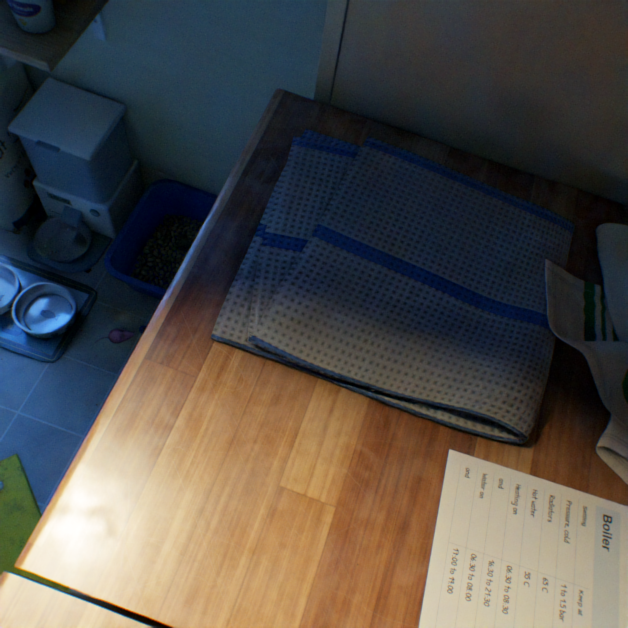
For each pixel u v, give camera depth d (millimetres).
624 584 402
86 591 364
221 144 1355
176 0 1078
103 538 378
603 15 428
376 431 429
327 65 538
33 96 1313
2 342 1370
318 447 419
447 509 410
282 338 435
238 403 427
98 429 407
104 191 1385
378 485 412
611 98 477
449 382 431
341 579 383
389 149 527
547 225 510
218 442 413
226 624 364
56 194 1427
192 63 1185
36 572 365
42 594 361
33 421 1304
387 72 522
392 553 393
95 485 391
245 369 439
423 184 514
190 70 1202
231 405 425
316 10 1001
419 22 475
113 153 1359
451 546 399
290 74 1128
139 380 426
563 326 474
